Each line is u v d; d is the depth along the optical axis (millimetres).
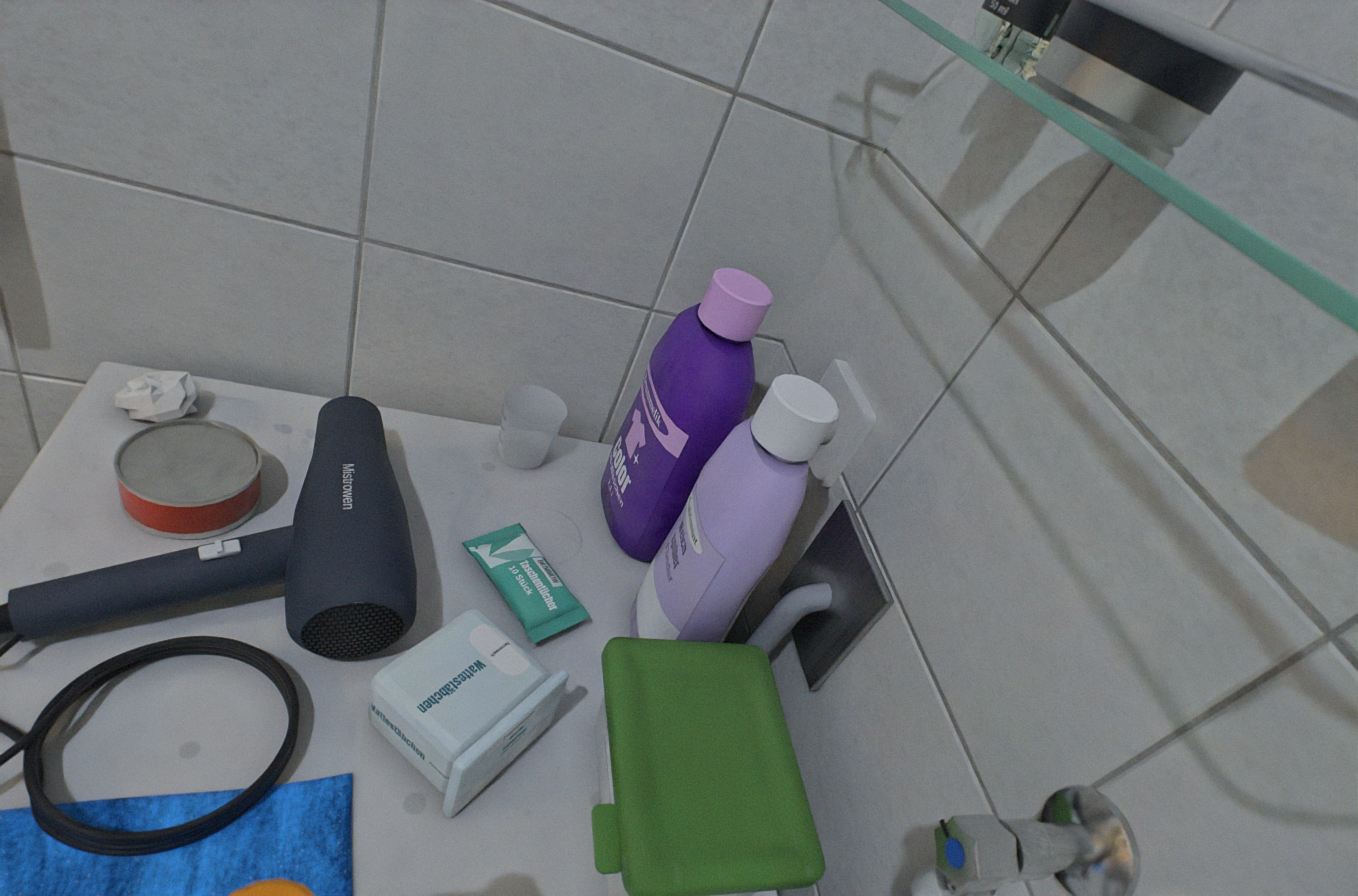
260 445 592
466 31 502
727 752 453
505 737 434
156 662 446
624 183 595
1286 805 284
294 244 582
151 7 463
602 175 587
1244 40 344
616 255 638
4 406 633
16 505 484
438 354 675
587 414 756
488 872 431
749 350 557
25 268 558
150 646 434
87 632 444
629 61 533
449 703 436
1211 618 319
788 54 549
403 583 474
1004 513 436
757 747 463
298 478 583
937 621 474
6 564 455
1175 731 328
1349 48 303
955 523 472
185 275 583
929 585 486
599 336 693
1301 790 280
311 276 602
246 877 386
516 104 540
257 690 456
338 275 606
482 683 453
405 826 432
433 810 444
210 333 621
